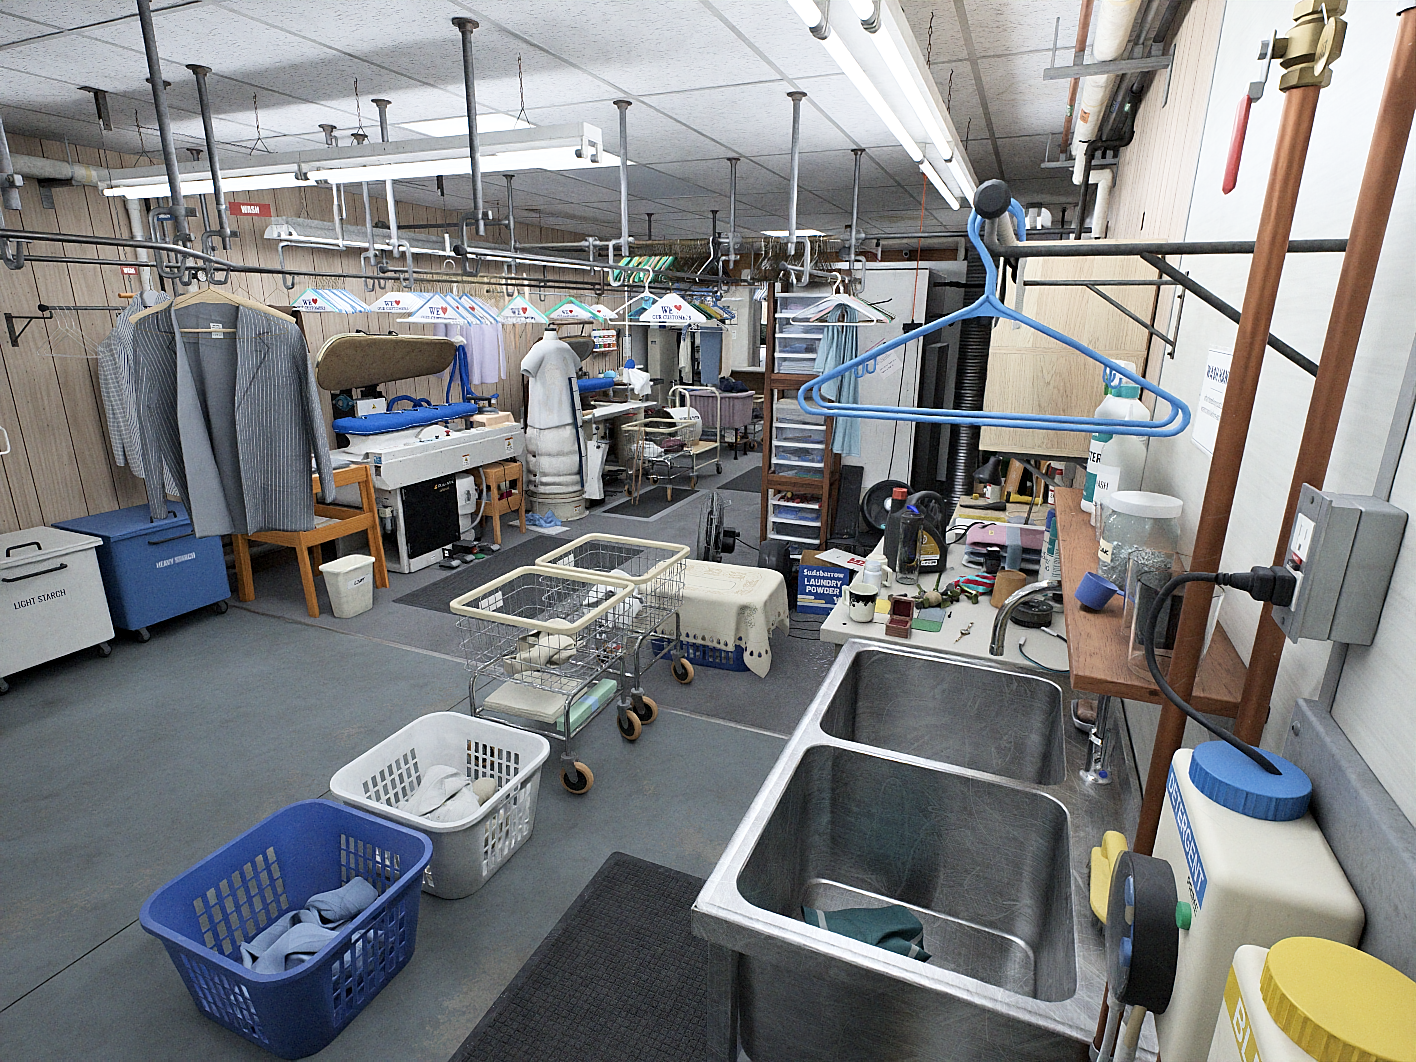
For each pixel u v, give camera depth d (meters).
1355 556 0.522
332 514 4.679
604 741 3.041
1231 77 1.225
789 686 3.500
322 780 2.774
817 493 4.500
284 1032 1.696
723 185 4.793
